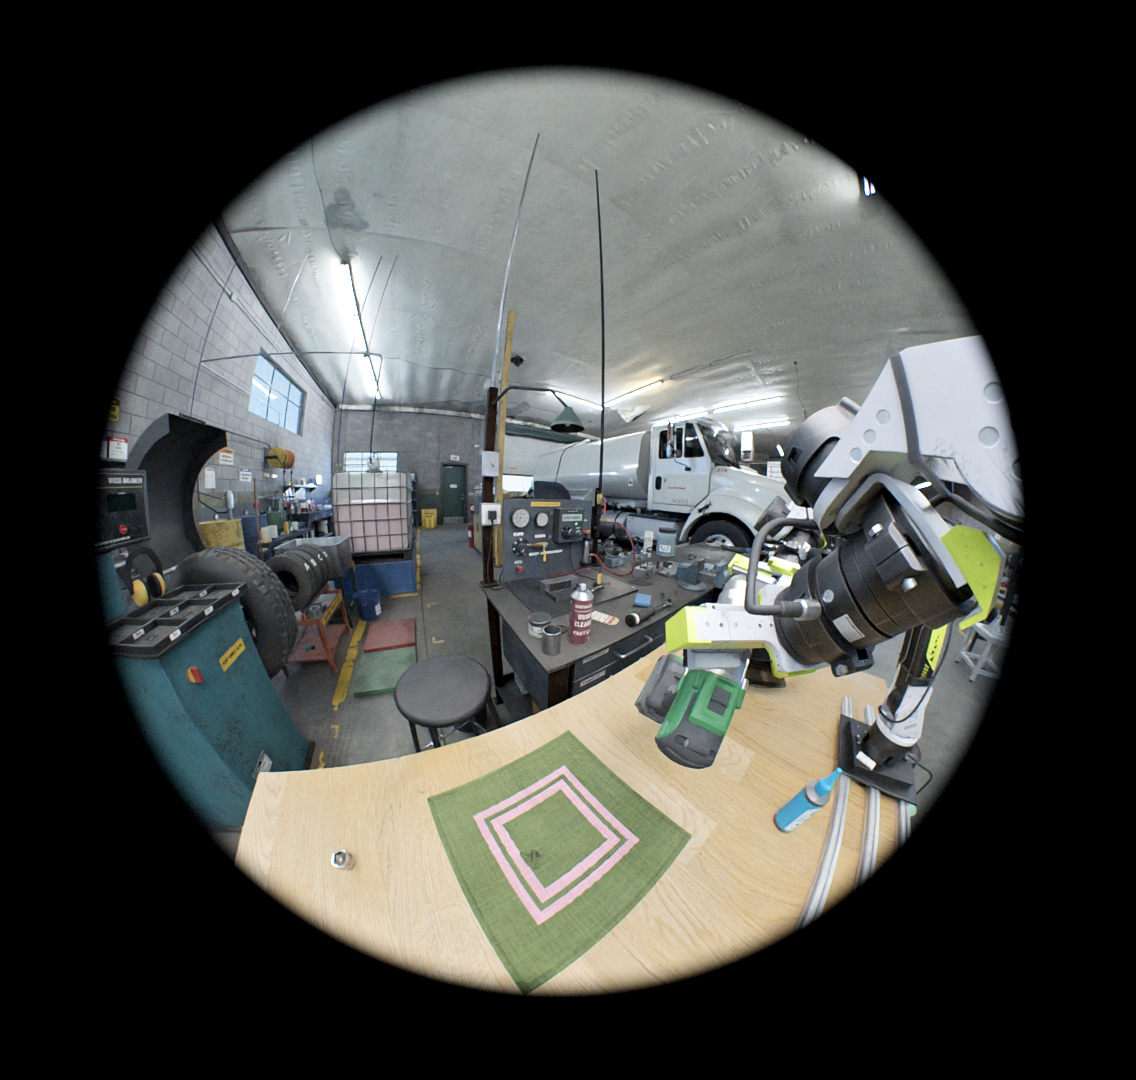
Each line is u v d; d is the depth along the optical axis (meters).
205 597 0.317
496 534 3.888
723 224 1.186
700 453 5.072
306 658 1.023
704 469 3.308
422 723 0.456
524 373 5.645
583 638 0.660
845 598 0.063
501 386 3.525
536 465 7.875
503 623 1.125
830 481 0.072
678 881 0.100
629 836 0.179
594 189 1.108
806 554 0.102
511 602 0.933
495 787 0.259
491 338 4.048
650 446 4.541
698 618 0.116
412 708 0.485
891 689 0.147
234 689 0.294
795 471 0.096
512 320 3.296
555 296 2.958
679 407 7.254
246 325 1.119
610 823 0.203
